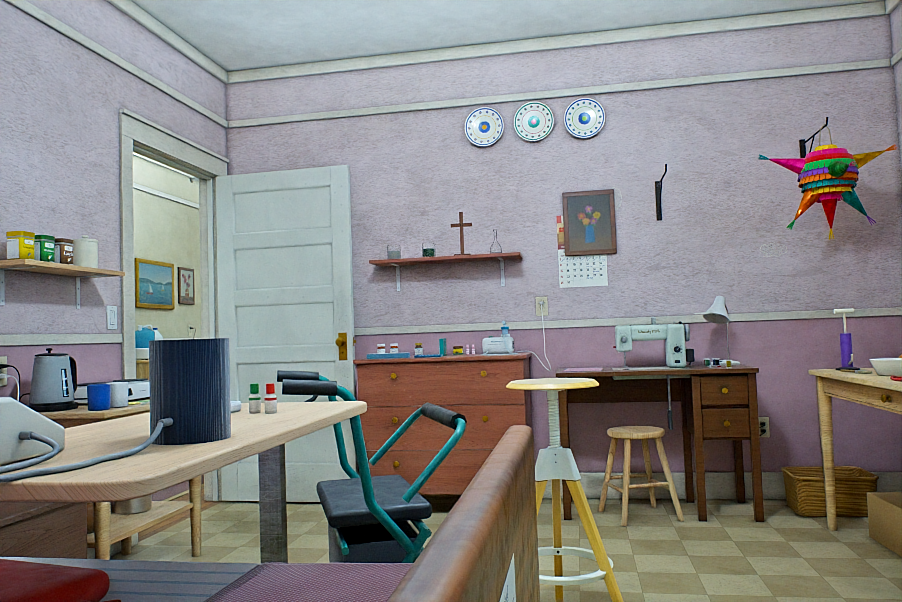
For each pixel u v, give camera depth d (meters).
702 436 3.579
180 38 4.093
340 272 4.272
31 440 0.834
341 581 0.916
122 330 3.490
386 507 1.700
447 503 4.141
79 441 0.979
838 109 3.990
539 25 4.120
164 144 3.907
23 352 2.867
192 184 7.312
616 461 4.122
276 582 0.921
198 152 4.263
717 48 4.124
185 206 7.161
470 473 3.814
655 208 4.146
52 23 3.084
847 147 3.973
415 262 4.268
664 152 4.151
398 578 0.916
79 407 2.861
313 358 4.285
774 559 2.948
